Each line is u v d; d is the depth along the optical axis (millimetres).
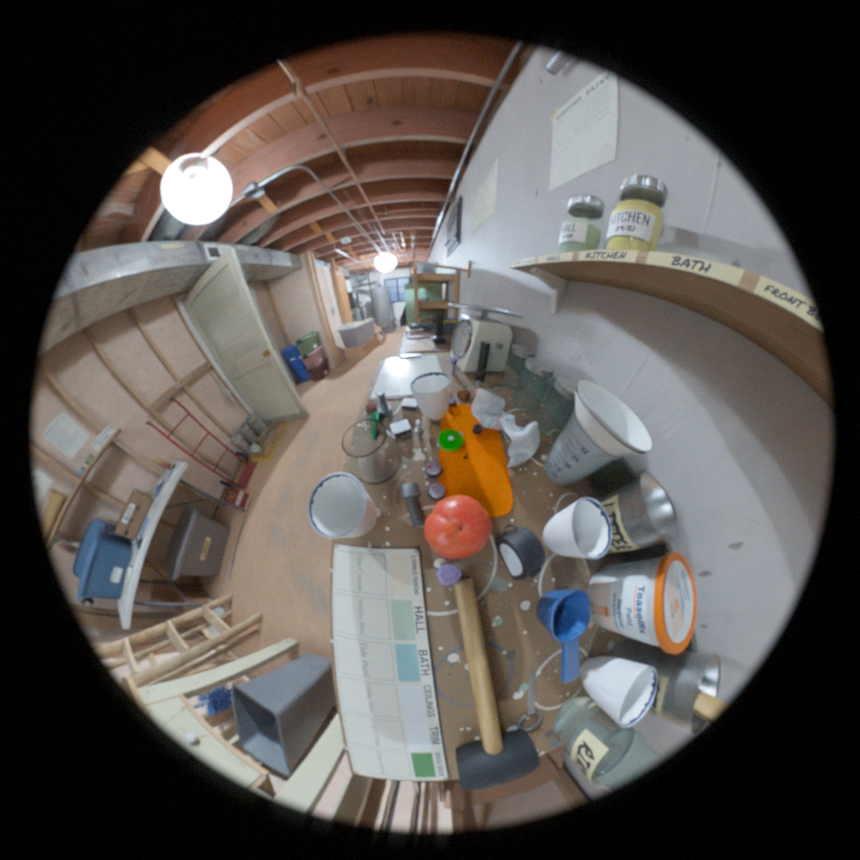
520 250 270
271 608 315
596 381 217
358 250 1442
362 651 67
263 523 719
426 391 340
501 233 296
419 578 149
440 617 113
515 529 161
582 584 106
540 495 225
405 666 59
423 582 148
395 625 101
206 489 556
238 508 676
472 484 246
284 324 1615
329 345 2195
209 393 652
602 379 200
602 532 103
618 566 83
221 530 470
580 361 248
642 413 123
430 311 1551
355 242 1162
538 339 376
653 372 90
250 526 663
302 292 1344
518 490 236
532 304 344
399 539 191
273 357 927
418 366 527
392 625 100
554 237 143
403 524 206
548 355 354
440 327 728
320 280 1487
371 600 122
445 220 762
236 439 947
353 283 2745
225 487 792
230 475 902
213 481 661
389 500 232
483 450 291
